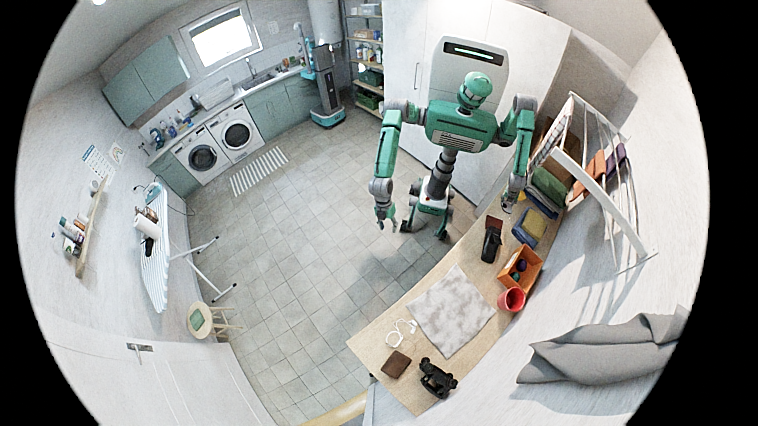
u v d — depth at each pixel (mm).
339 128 2811
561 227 774
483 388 373
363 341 651
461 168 1770
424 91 1572
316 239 1858
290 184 2275
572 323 278
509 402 236
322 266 1704
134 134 1408
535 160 664
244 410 752
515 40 695
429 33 1123
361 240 1822
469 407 329
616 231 292
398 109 705
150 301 832
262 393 1029
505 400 254
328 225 1935
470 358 556
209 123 1943
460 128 927
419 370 562
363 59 2321
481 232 862
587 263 381
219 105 1971
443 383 473
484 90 653
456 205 1945
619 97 462
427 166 2270
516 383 259
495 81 789
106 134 838
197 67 1746
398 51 1474
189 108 1975
